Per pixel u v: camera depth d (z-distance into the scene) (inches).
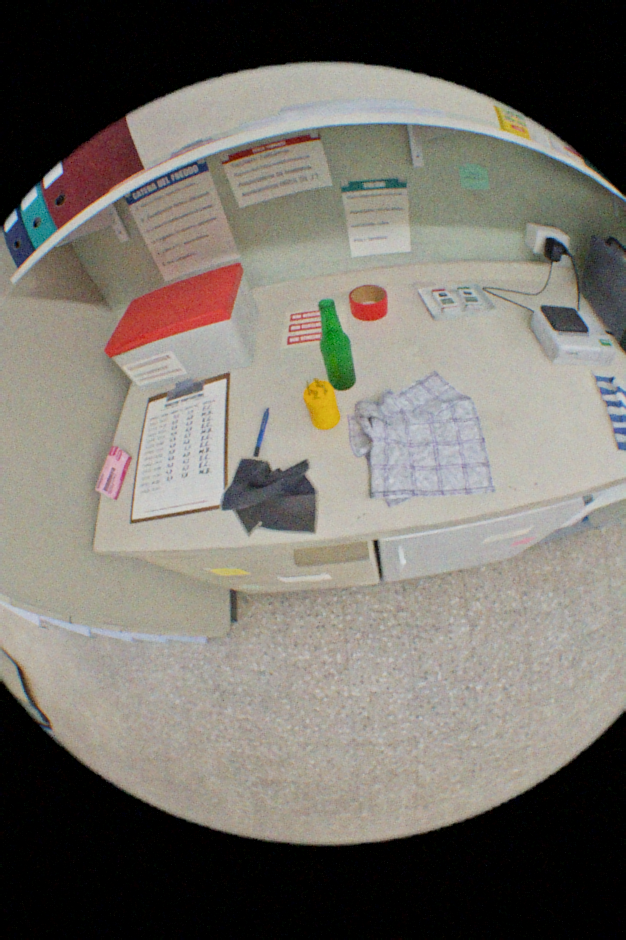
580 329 20.89
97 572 23.78
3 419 15.34
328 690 43.15
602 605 38.59
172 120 12.03
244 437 24.77
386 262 29.24
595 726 22.67
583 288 25.56
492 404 22.33
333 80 10.39
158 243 24.19
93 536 24.48
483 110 10.90
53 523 19.84
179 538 21.65
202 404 27.10
